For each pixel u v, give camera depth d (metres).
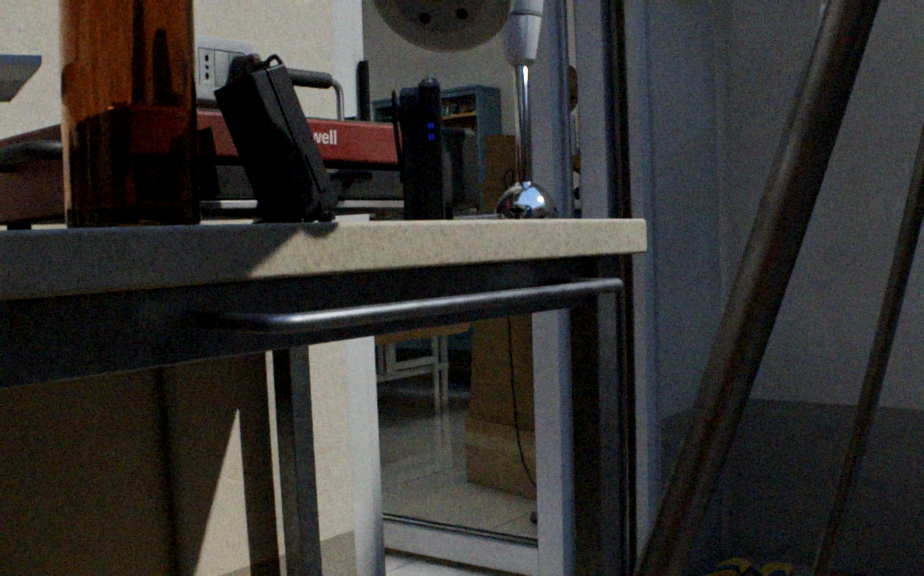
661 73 2.229
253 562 1.320
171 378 1.183
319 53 1.390
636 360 2.234
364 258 0.677
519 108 0.977
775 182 0.115
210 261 0.573
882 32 2.200
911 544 2.271
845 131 2.279
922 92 2.160
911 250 0.303
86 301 0.554
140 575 1.176
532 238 0.837
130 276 0.530
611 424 1.018
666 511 0.128
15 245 0.475
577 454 1.022
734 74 2.434
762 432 2.483
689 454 0.125
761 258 0.117
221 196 0.785
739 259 2.478
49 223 0.921
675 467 0.128
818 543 2.415
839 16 0.108
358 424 1.488
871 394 0.314
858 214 2.281
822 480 2.396
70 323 0.546
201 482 1.249
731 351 0.121
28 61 0.599
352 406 1.477
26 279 0.480
